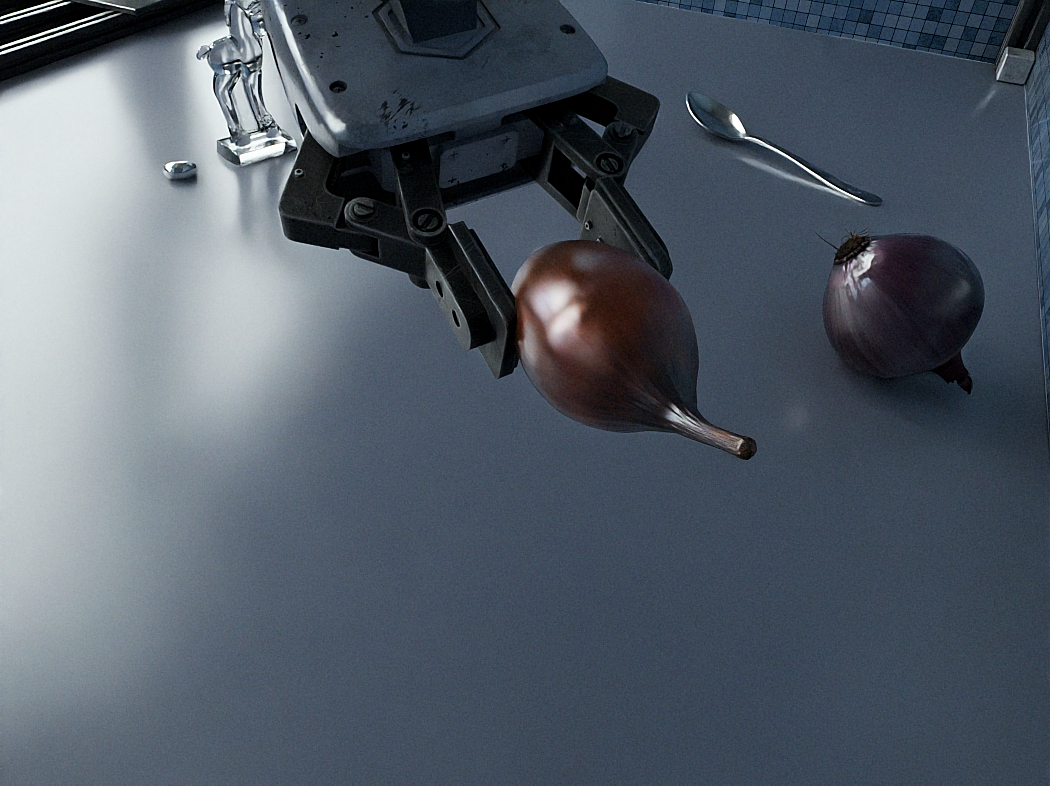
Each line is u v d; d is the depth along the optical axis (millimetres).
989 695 316
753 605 342
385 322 479
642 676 315
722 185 637
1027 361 483
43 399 414
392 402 426
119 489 372
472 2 275
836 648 328
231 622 323
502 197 603
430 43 274
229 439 400
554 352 222
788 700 310
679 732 298
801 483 397
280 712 296
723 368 462
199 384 429
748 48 893
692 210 603
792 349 480
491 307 243
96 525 356
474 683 309
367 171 307
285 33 275
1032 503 395
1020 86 845
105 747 284
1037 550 373
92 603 326
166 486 375
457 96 262
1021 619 344
